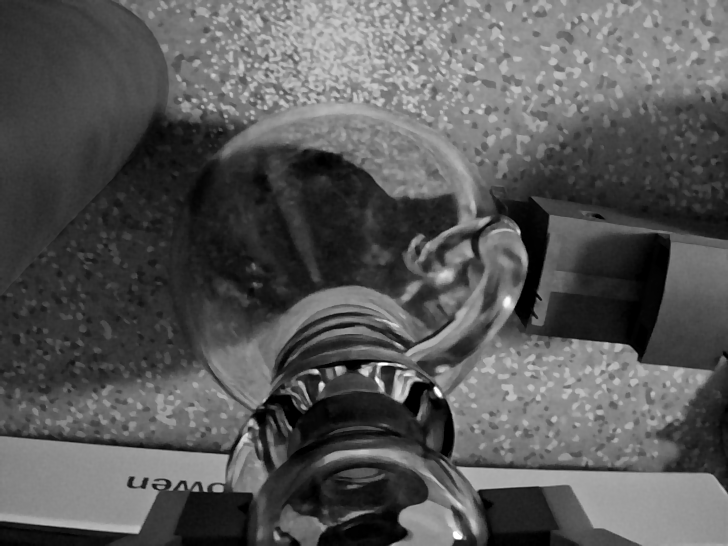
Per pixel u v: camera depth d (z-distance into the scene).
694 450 0.305
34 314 0.276
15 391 0.285
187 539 0.116
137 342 0.281
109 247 0.270
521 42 0.255
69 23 0.175
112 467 0.262
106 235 0.269
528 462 0.303
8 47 0.132
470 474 0.278
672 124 0.265
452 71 0.257
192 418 0.291
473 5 0.250
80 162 0.153
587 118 0.263
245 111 0.258
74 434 0.291
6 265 0.119
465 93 0.259
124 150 0.199
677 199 0.273
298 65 0.254
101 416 0.289
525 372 0.291
